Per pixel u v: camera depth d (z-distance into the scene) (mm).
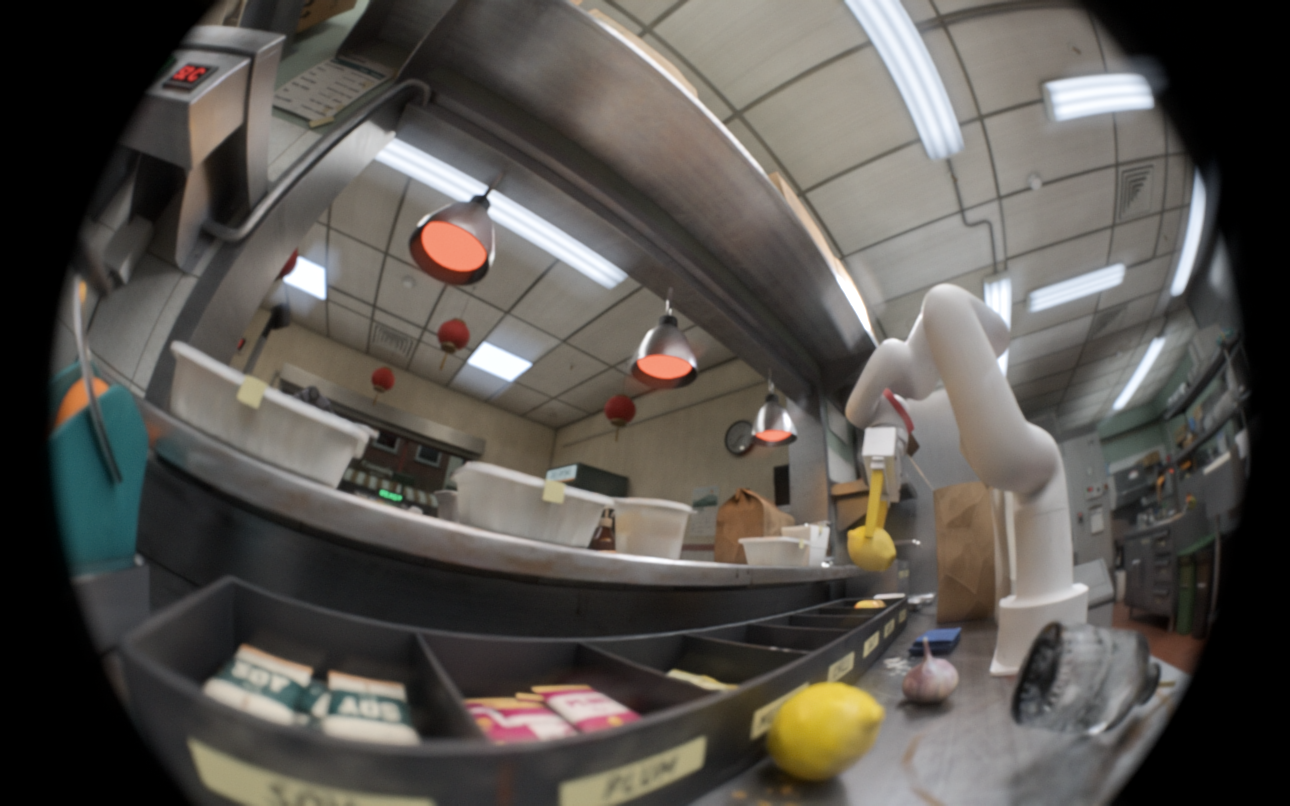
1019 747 72
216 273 193
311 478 207
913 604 776
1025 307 1919
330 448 220
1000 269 1714
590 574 313
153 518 102
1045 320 1936
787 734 143
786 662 263
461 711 103
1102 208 762
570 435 5294
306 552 244
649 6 851
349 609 260
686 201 842
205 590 69
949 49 631
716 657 313
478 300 2854
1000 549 401
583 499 382
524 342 3441
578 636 442
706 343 3226
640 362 843
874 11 610
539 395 4559
